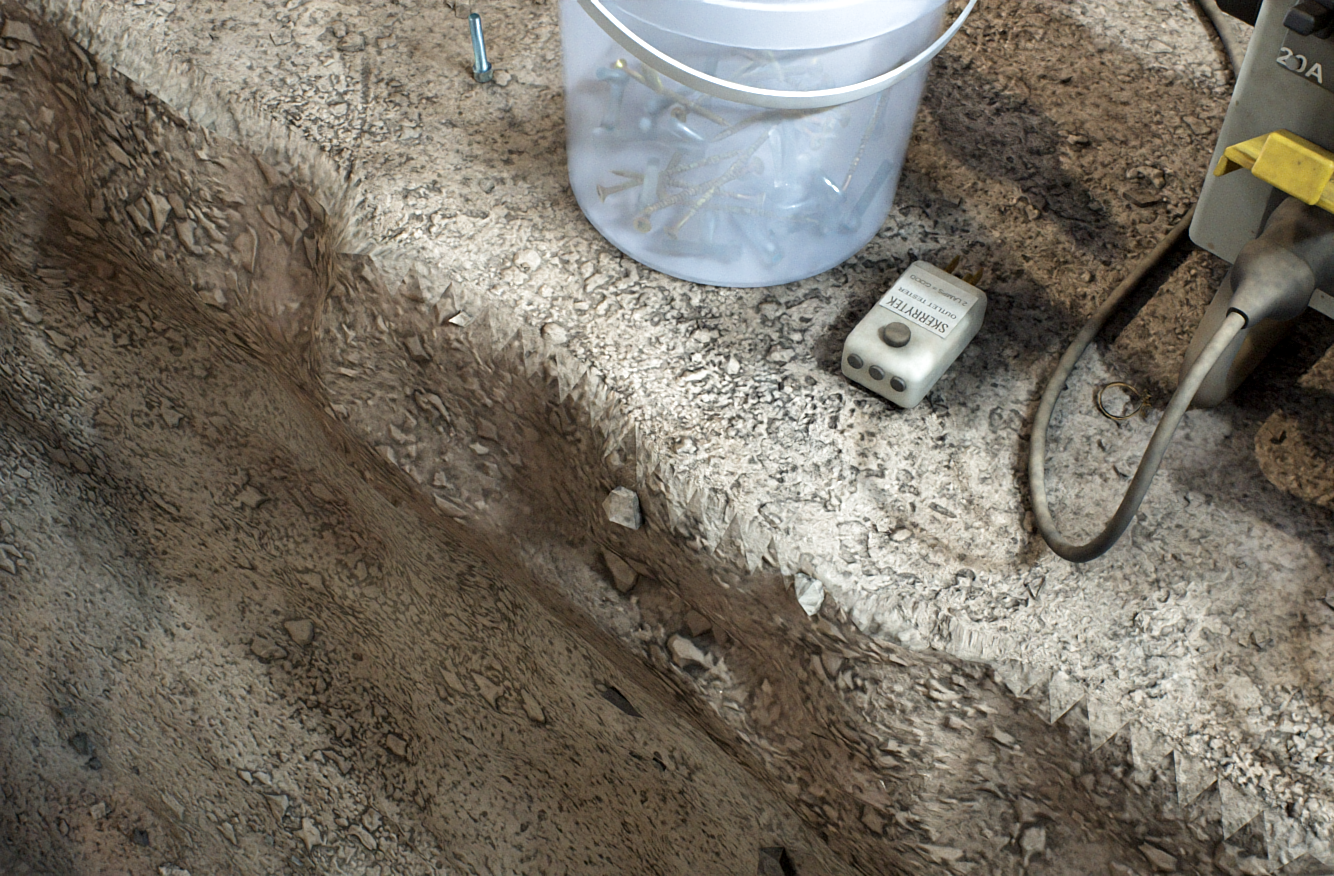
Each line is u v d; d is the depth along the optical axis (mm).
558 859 1491
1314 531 1032
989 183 1158
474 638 1395
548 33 1210
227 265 1223
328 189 1144
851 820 1093
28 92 1273
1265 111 949
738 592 1042
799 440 1048
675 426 1045
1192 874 975
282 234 1183
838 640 1011
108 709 1721
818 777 1100
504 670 1395
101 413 1495
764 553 1016
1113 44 1229
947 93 1198
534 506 1145
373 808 1600
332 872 1648
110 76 1202
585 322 1086
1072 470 1046
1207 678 980
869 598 990
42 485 1617
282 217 1176
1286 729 965
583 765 1394
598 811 1417
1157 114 1195
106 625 1666
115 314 1403
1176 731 959
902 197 1148
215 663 1617
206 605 1597
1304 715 970
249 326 1241
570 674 1299
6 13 1238
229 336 1274
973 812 1040
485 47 1201
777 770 1118
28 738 1810
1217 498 1040
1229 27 1228
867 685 1017
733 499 1019
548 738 1403
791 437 1049
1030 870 1035
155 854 1783
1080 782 988
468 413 1134
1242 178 977
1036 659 977
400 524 1337
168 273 1258
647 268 1110
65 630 1698
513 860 1514
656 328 1087
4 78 1272
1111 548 1019
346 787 1608
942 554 1012
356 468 1294
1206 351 916
